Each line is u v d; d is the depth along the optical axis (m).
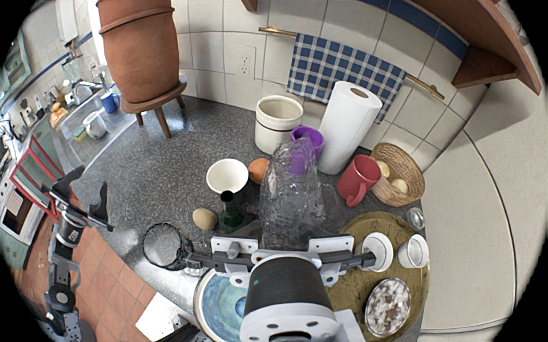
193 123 0.520
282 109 0.472
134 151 0.412
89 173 0.327
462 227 0.209
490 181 0.150
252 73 0.484
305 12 0.303
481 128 0.195
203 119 0.538
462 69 0.187
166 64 0.326
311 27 0.329
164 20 0.250
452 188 0.290
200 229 0.305
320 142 0.352
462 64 0.183
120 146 0.418
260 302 0.066
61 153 0.341
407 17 0.204
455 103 0.270
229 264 0.120
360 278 0.259
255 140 0.469
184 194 0.351
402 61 0.292
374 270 0.217
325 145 0.382
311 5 0.284
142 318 0.345
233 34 0.403
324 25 0.314
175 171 0.389
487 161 0.169
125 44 0.211
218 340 0.105
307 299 0.063
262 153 0.461
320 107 0.497
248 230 0.171
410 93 0.338
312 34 0.343
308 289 0.071
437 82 0.271
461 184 0.256
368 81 0.336
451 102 0.277
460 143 0.284
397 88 0.311
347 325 0.050
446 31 0.163
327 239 0.130
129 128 0.478
